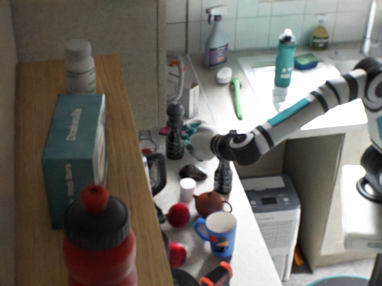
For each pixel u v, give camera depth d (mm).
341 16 2845
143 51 1370
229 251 1859
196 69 2702
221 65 2720
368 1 2825
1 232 769
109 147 1033
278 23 2803
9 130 1014
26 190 947
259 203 2664
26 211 912
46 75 1200
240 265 1856
